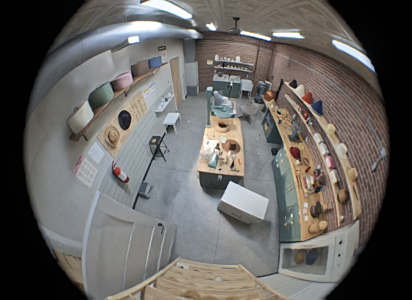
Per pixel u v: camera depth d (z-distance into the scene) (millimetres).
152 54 2025
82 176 879
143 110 2270
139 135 2284
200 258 1576
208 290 556
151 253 887
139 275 563
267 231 1826
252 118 4174
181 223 2026
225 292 529
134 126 2047
